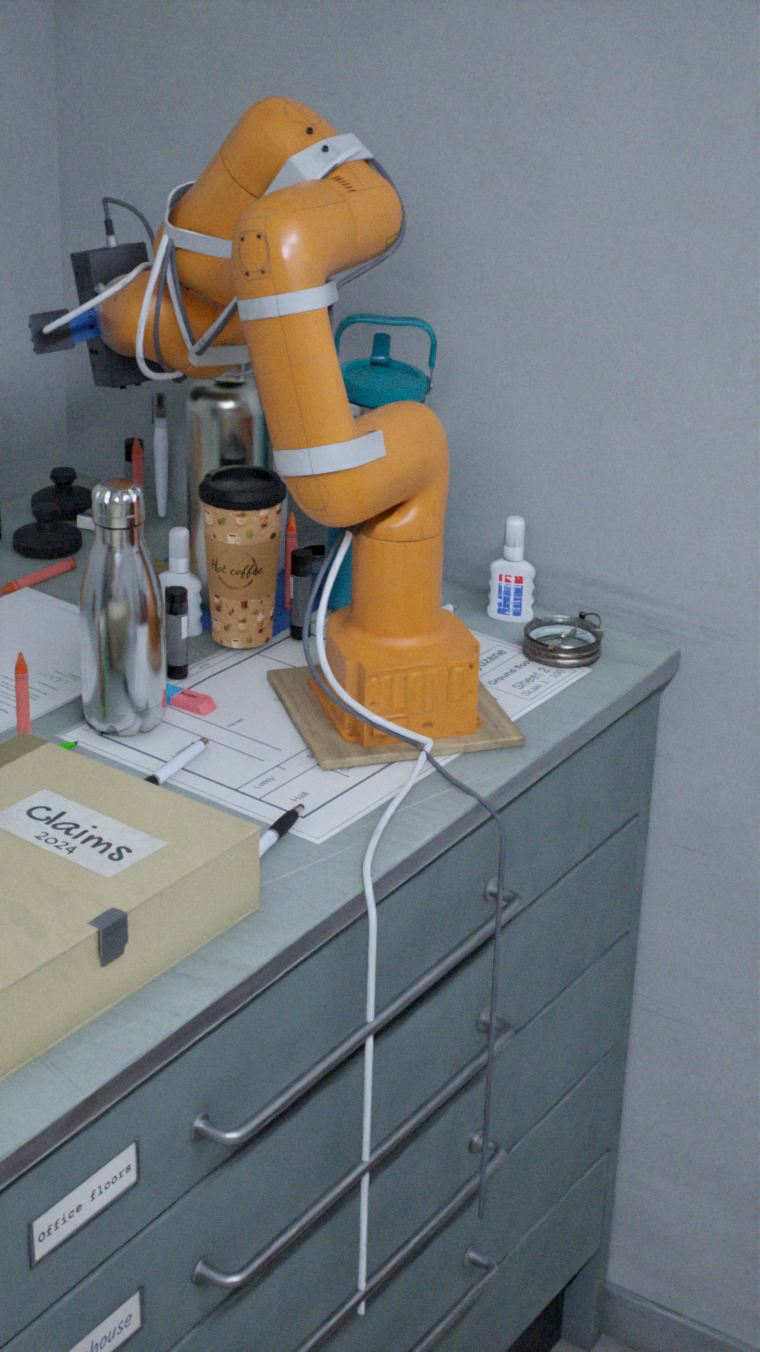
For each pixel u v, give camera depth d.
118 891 1.630
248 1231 1.809
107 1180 1.610
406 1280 2.089
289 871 1.804
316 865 1.813
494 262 2.183
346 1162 1.921
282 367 1.812
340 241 1.821
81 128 2.415
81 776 1.782
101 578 1.935
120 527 1.919
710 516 2.147
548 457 2.227
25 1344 1.580
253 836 1.715
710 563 2.166
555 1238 2.376
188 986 1.655
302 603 2.171
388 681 1.950
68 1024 1.589
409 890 1.883
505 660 2.161
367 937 1.844
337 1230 1.941
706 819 2.274
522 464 2.248
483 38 2.103
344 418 1.820
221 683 2.100
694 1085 2.404
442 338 2.248
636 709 2.179
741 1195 2.421
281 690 2.069
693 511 2.156
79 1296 1.623
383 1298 2.057
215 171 1.911
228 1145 1.744
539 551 2.273
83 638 1.969
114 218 2.433
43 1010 1.561
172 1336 1.751
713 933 2.319
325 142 1.867
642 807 2.263
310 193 1.814
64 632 2.187
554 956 2.174
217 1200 1.753
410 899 1.889
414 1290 2.110
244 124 1.881
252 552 2.110
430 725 1.986
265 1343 1.886
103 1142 1.595
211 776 1.941
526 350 2.198
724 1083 2.380
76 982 1.583
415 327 2.262
